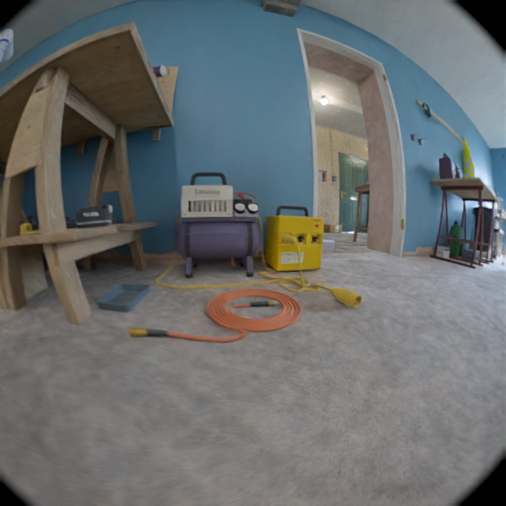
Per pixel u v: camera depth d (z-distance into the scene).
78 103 0.411
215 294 0.673
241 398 0.247
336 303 0.584
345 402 0.216
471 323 0.297
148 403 0.216
